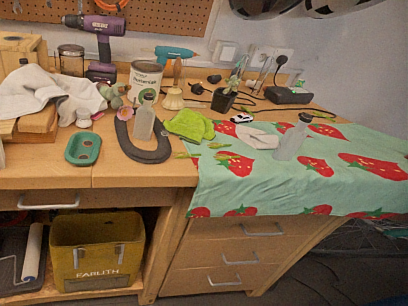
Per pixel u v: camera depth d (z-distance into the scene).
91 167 0.518
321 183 0.592
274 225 0.786
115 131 0.639
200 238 0.779
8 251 1.034
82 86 0.781
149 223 1.222
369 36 1.056
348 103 1.254
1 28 0.857
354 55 1.096
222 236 0.788
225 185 0.554
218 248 0.836
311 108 0.902
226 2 0.892
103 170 0.512
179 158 0.575
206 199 0.577
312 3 0.829
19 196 0.563
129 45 0.945
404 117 1.348
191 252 0.830
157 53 0.881
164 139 0.599
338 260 1.431
